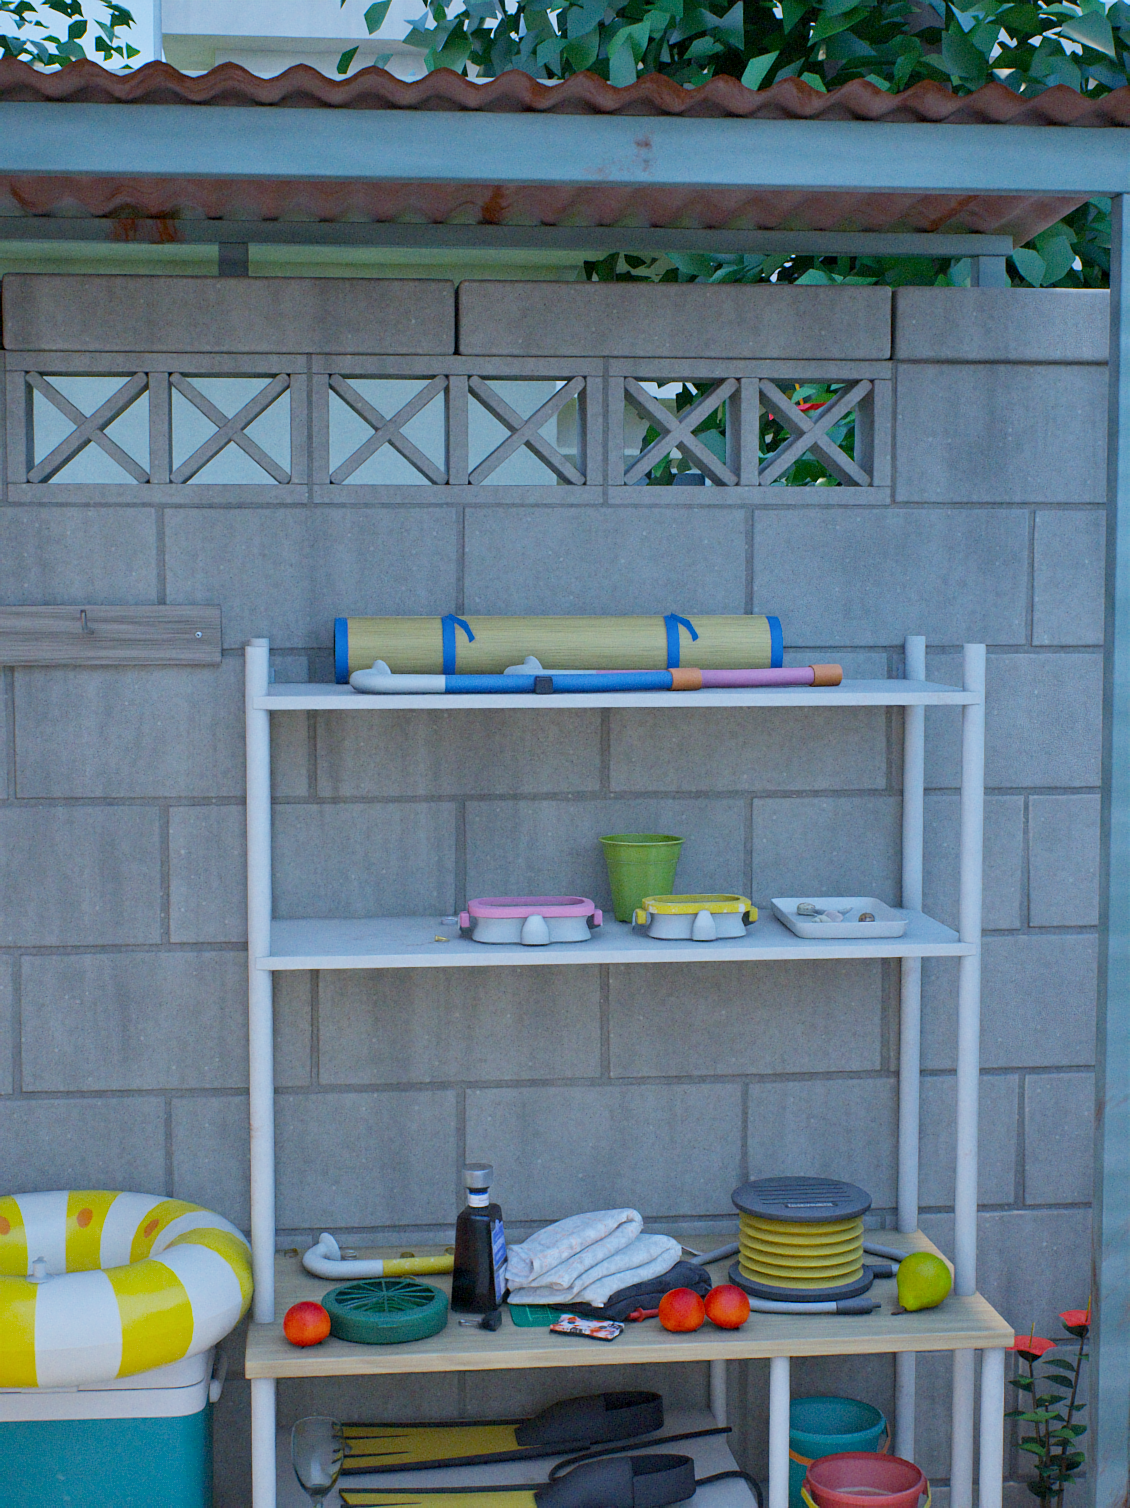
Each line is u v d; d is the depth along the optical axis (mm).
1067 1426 3243
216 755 3141
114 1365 2700
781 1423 2856
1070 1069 3330
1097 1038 2801
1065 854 3298
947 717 3261
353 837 3173
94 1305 2692
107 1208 3050
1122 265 2697
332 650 3154
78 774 3121
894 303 3204
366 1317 2813
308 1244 3211
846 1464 3060
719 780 3229
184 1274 2778
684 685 2943
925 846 3272
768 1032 3266
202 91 2527
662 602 3199
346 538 3140
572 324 3138
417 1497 2962
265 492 3125
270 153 2570
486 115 2595
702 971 3247
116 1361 2698
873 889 3268
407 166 2589
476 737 3183
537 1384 3266
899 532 3232
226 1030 3173
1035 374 3237
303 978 3180
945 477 3233
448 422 3161
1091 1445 2833
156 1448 2872
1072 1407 3215
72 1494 2869
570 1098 3239
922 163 2659
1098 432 3254
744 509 3203
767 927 3088
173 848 3144
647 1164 3261
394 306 3107
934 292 3195
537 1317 2909
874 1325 2888
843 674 3238
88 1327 2680
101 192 2997
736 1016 3258
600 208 3126
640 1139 3256
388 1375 3240
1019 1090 3323
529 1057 3228
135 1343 2705
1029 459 3246
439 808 3184
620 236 3191
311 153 2575
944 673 3256
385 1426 3201
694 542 3198
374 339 3108
